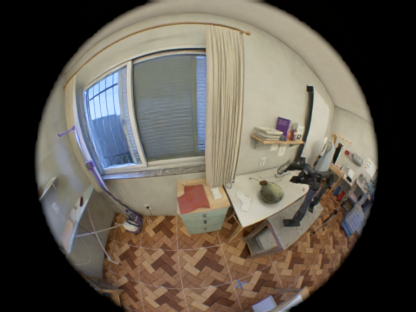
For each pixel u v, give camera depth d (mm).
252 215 640
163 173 810
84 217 411
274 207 666
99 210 768
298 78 515
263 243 718
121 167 775
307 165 518
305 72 433
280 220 546
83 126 395
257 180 994
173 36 259
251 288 319
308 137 886
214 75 412
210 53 320
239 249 865
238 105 534
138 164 811
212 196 803
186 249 891
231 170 817
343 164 820
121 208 1110
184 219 758
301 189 774
